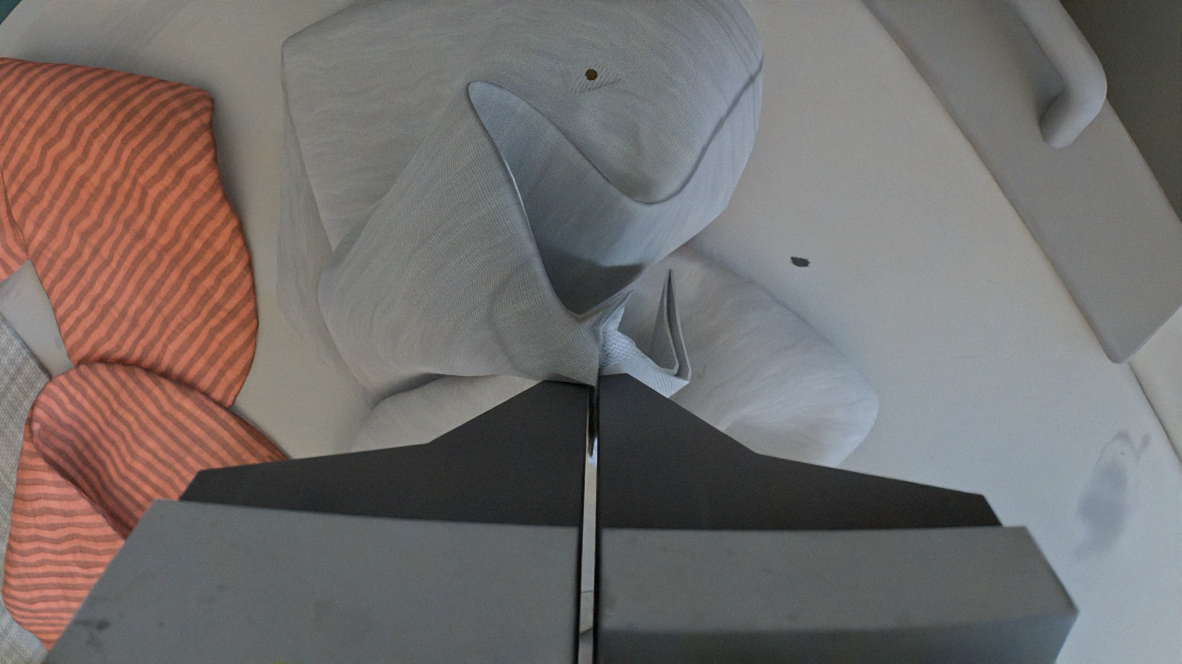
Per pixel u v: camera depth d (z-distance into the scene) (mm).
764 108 223
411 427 170
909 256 227
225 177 224
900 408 231
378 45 192
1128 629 239
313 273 211
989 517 68
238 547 59
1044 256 227
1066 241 217
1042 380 230
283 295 210
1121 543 236
